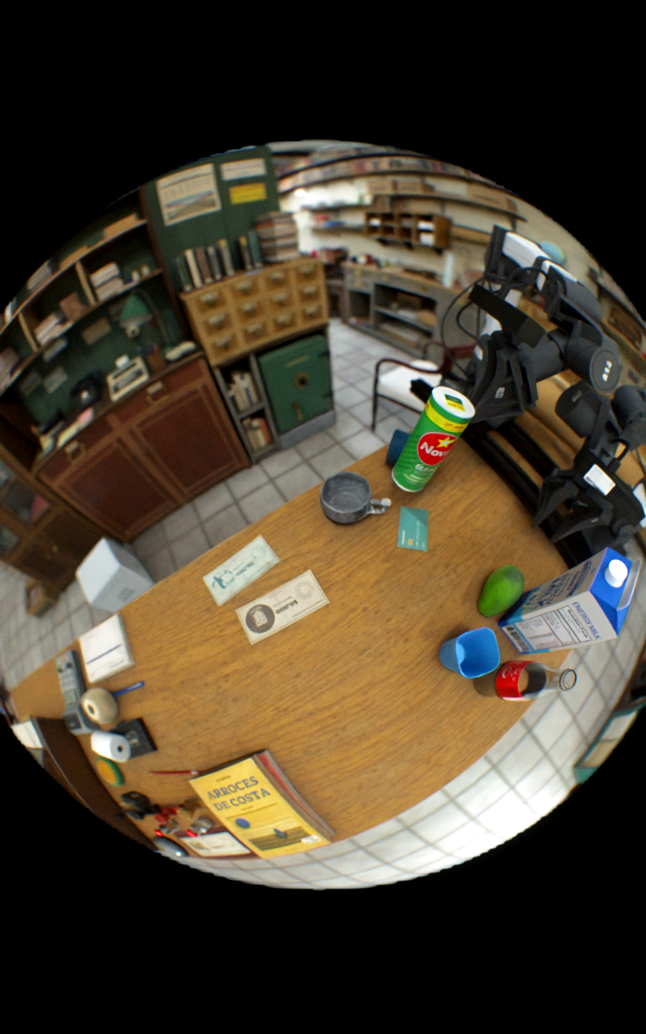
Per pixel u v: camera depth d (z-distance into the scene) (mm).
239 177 516
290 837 189
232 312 994
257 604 441
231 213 746
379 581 444
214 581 468
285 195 2200
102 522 1348
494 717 297
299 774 289
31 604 1263
